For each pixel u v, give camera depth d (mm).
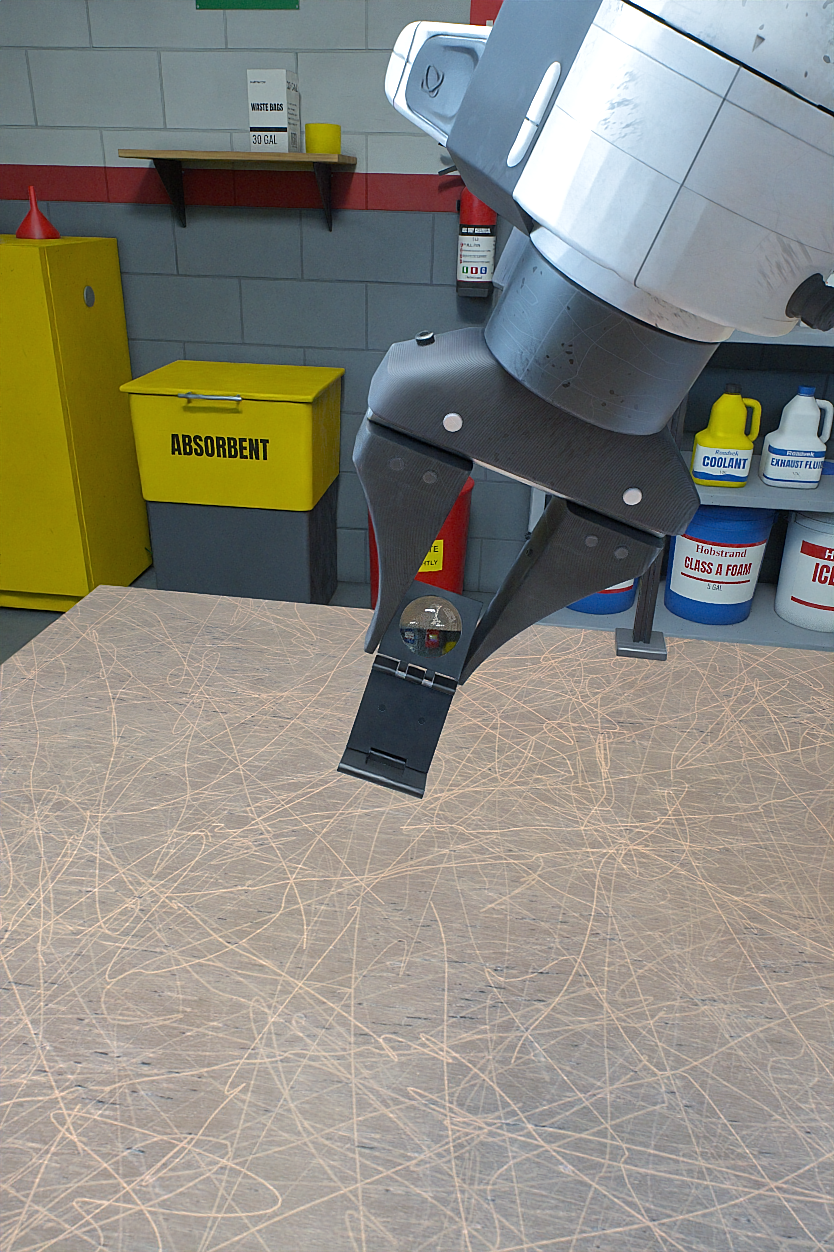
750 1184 512
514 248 312
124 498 3012
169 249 2811
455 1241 480
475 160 227
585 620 2701
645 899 717
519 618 312
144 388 2511
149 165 2713
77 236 2832
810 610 2653
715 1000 629
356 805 818
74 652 1071
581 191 204
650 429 251
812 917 704
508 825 797
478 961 655
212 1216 489
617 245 204
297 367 2839
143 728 925
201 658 1065
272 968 645
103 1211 490
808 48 176
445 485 277
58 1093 553
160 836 773
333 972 643
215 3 2506
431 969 648
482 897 715
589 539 286
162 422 2558
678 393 246
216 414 2525
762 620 2731
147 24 2553
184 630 1131
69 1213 489
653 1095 561
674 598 2735
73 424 2635
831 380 2711
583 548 290
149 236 2802
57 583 2823
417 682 324
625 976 646
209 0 2504
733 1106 555
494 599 324
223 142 2658
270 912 695
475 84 221
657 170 194
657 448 263
